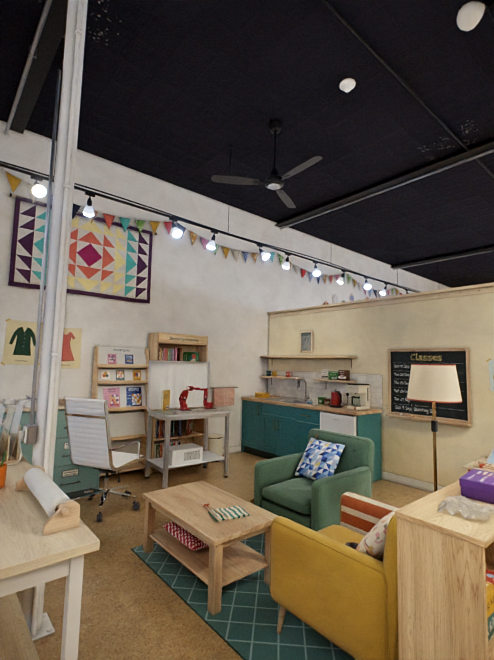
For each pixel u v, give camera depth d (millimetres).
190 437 5593
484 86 3567
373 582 1597
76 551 1147
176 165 5130
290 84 3599
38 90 3661
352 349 5416
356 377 5317
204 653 1887
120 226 5066
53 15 2858
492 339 4065
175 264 5624
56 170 2220
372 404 5091
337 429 4775
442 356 4438
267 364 6751
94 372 4684
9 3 2843
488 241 7889
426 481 4474
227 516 2511
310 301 7646
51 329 2124
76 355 4627
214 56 3291
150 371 4843
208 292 5991
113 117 4148
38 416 2076
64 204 2181
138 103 3913
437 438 4418
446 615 1282
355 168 5100
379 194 5853
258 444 5906
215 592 2184
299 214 6703
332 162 4963
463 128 4198
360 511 2383
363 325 5309
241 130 4326
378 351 5097
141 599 2303
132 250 5156
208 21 2955
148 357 5111
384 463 4899
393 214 6607
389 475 4819
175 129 4336
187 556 2549
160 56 3304
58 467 3858
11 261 4188
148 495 2890
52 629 2019
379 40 3091
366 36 3056
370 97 3748
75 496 3975
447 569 1291
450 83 3539
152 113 4066
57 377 2137
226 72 3469
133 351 5085
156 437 5015
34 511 1408
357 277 8830
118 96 3816
